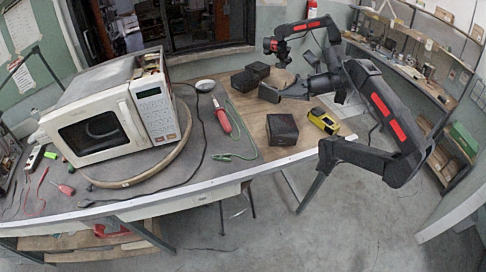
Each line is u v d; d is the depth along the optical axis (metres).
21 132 0.786
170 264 1.156
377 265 0.994
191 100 0.926
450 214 0.705
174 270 1.127
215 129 0.773
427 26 1.153
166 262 1.165
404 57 1.676
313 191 1.081
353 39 1.932
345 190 1.490
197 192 0.598
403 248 1.021
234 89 0.985
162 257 1.190
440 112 1.370
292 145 0.696
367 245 1.125
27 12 0.419
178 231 1.336
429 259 0.859
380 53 1.679
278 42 0.827
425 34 1.233
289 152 0.680
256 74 0.959
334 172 1.630
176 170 0.641
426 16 1.098
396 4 1.426
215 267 1.147
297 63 2.663
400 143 0.284
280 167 0.649
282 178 1.629
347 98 2.463
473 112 0.885
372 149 0.395
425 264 0.846
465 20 0.602
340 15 2.182
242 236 1.301
